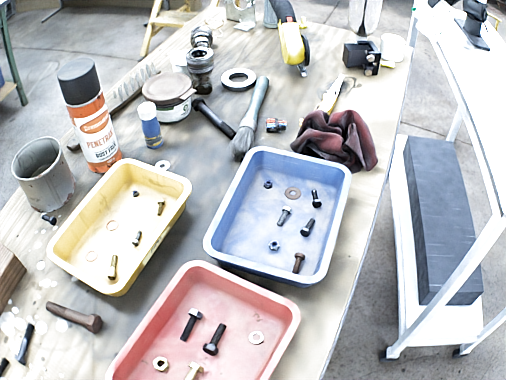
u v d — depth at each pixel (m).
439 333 1.093
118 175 0.625
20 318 0.482
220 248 0.563
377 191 0.640
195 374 0.438
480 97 0.819
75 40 2.820
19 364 0.428
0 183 1.815
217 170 0.672
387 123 0.752
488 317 1.320
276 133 0.731
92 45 2.725
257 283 0.536
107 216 0.606
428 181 1.372
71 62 0.554
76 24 3.046
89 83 0.545
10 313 0.484
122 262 0.552
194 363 0.441
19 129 2.104
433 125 2.068
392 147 0.709
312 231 0.586
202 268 0.510
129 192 0.638
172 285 0.490
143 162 0.687
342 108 0.780
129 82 0.853
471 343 1.114
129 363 0.434
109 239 0.577
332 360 1.270
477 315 1.117
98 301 0.513
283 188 0.641
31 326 0.466
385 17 2.981
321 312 0.506
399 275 1.260
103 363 0.453
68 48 2.737
